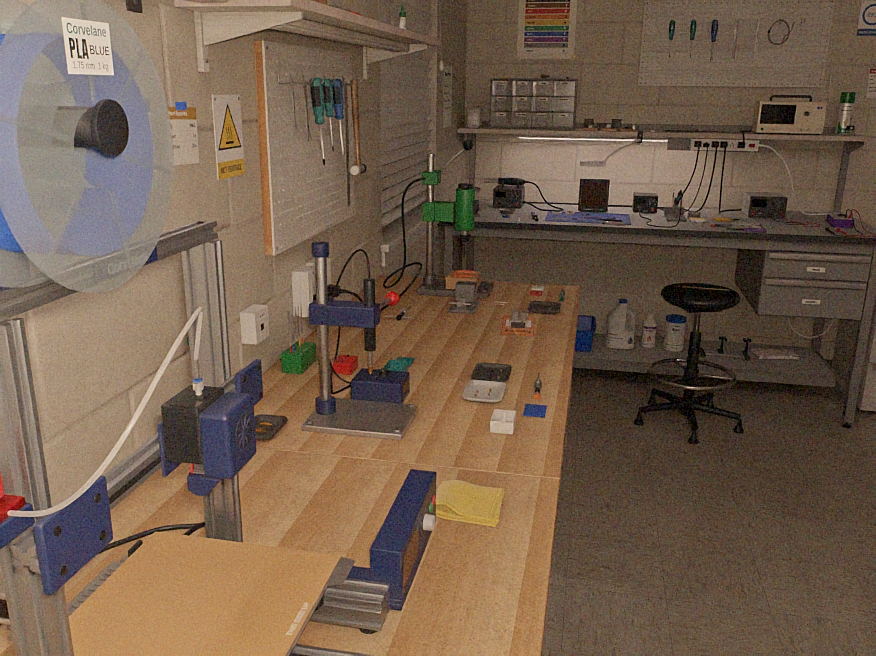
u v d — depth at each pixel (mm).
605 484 3100
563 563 2580
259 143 1706
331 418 1539
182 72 1376
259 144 1706
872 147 3929
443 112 3682
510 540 1150
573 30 4052
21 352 577
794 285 3481
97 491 629
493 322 2225
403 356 1935
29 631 638
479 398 1645
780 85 3911
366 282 1464
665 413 3789
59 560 588
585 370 4359
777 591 2446
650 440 3494
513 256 4456
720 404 3904
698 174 4131
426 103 3449
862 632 2264
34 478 599
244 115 1627
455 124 4014
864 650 2191
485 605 1005
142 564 880
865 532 2780
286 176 1810
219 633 770
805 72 3872
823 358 4103
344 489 1291
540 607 1002
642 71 4020
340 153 2176
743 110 3999
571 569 2548
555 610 2347
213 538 978
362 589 950
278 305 1876
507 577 1063
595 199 4001
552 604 2374
